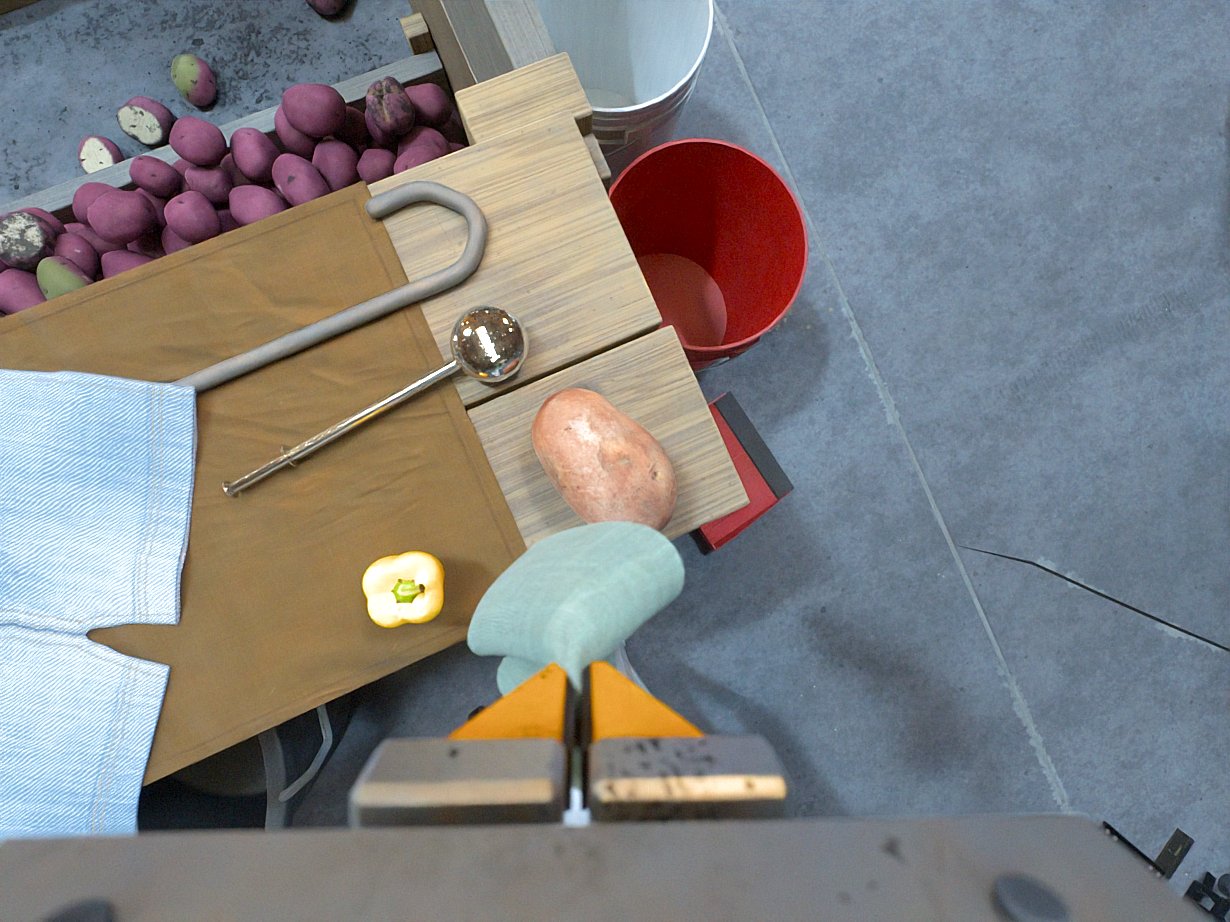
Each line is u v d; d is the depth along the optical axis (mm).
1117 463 1230
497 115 405
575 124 389
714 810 72
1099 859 61
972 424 1211
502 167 384
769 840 62
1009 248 1227
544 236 385
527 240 384
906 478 1195
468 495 375
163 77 1102
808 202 1200
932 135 1225
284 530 365
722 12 1197
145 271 364
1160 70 1268
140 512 356
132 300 362
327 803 1083
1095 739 1209
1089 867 60
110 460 351
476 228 371
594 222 388
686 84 820
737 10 1201
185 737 357
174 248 869
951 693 1186
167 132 1082
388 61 1136
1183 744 1222
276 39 1121
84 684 350
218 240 368
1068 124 1247
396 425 373
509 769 74
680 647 1145
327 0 1086
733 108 1191
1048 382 1224
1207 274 1261
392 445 372
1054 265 1234
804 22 1211
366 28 1135
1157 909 55
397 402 362
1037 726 1202
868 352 1195
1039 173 1238
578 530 189
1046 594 1211
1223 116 1277
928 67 1230
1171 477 1239
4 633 347
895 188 1216
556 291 384
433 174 380
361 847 60
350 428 360
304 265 371
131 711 352
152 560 351
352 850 60
